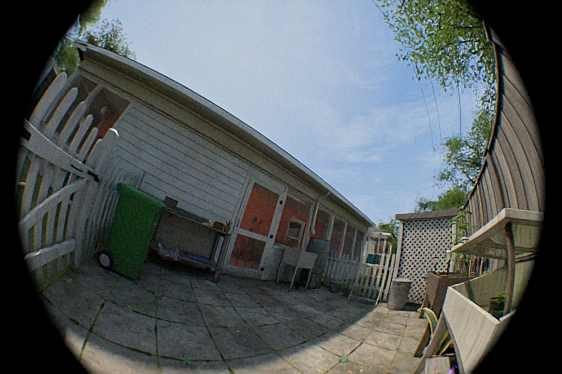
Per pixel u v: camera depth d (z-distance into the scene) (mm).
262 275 2930
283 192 3578
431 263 1760
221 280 2081
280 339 902
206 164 2523
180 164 2225
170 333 513
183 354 390
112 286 519
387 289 2242
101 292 363
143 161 1802
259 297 1868
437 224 1963
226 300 1438
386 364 408
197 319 839
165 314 681
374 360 509
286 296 2192
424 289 1614
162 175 2010
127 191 903
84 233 483
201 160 2470
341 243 5054
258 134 2877
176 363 291
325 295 2604
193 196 2327
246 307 1426
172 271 1557
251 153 3098
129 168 1629
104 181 731
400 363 350
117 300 441
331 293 2809
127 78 1377
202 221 2329
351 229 5635
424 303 1135
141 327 394
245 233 2837
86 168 414
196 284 1541
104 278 510
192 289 1354
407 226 2539
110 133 607
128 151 1614
